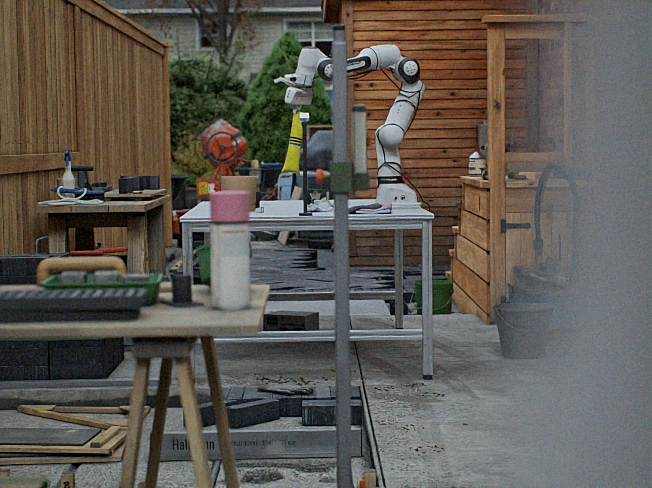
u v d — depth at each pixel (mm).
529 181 7584
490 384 5793
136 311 2184
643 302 115
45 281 2386
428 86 11202
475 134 11238
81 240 7723
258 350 6824
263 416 5444
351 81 11172
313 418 5376
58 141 7682
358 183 2676
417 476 4225
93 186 7691
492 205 7612
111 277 2432
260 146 23367
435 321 7832
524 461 128
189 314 2255
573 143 121
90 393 5794
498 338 7135
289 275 10612
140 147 11358
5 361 5934
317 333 5899
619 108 116
